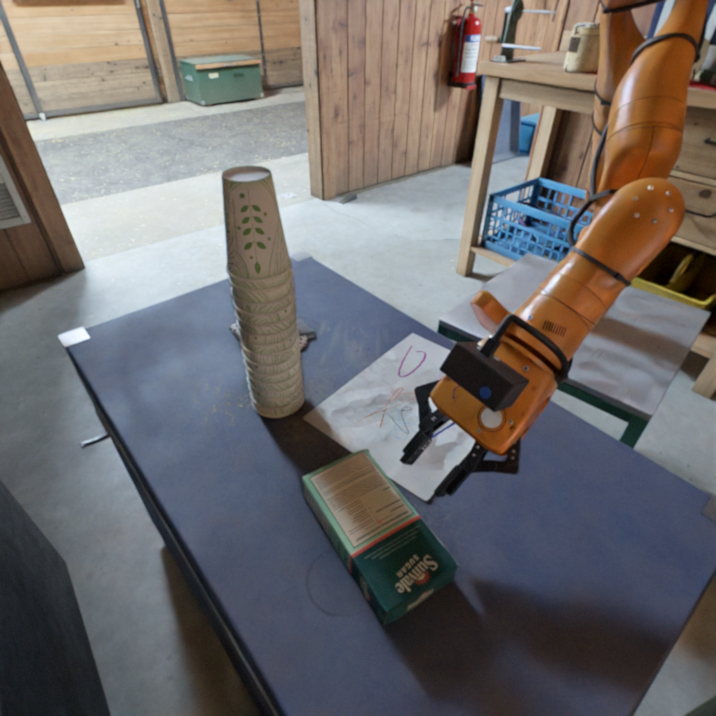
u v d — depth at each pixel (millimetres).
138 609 1060
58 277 2245
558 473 599
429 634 452
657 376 894
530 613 467
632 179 498
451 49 3072
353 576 486
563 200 2125
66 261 2236
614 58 602
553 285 473
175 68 5287
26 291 2144
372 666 431
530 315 469
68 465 1375
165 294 2124
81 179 3351
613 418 1523
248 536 531
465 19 2897
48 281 2212
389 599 438
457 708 406
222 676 958
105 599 1077
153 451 627
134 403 698
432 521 546
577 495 574
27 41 4370
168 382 735
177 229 2680
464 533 534
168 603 1070
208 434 650
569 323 459
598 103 688
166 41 5103
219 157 3773
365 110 2889
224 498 570
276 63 5976
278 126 4578
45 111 4701
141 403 698
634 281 1693
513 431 462
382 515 502
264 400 652
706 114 1302
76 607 1000
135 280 2223
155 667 971
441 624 459
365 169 3119
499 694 414
